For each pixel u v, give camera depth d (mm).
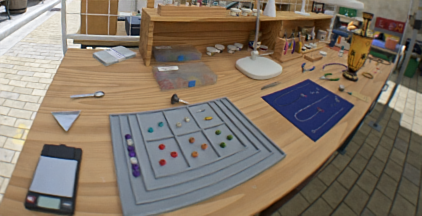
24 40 2311
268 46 841
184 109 397
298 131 270
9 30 2407
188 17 626
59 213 118
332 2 296
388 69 392
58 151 226
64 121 320
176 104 426
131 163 234
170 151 268
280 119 327
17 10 3226
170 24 792
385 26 1607
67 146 242
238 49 809
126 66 622
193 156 249
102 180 198
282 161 205
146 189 181
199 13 642
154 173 213
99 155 250
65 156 219
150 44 622
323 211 278
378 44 832
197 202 157
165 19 608
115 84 502
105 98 429
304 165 177
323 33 925
